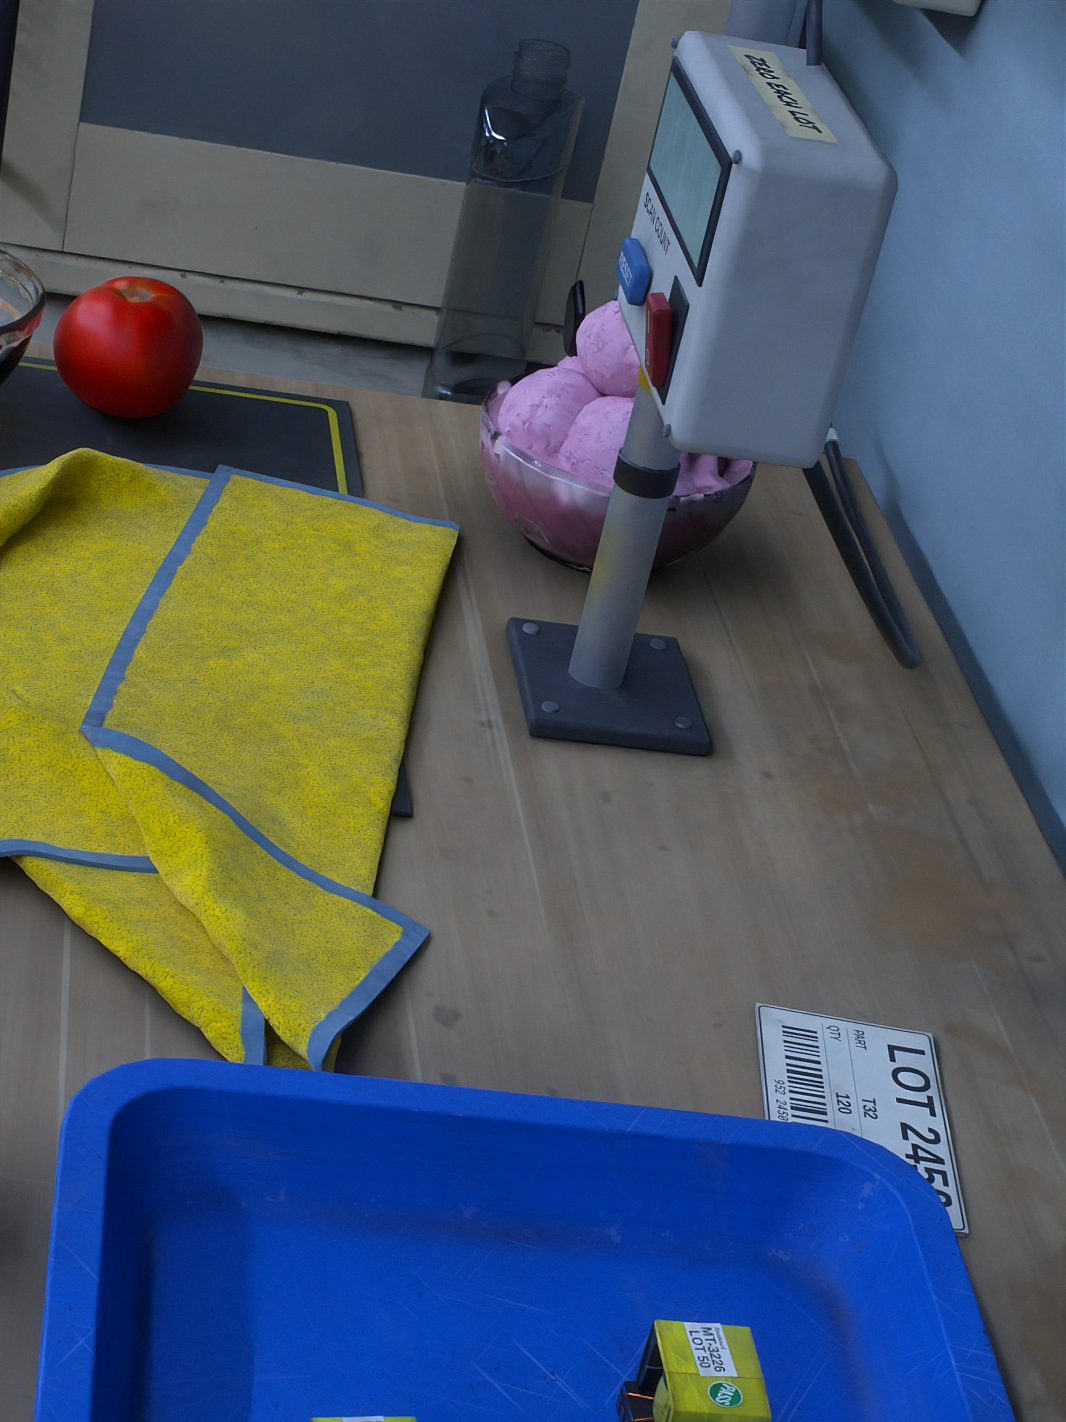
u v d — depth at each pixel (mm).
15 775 907
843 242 813
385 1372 717
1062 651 1098
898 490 1314
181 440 1169
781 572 1189
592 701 1038
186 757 945
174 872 873
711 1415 679
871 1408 743
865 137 828
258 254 1387
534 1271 763
